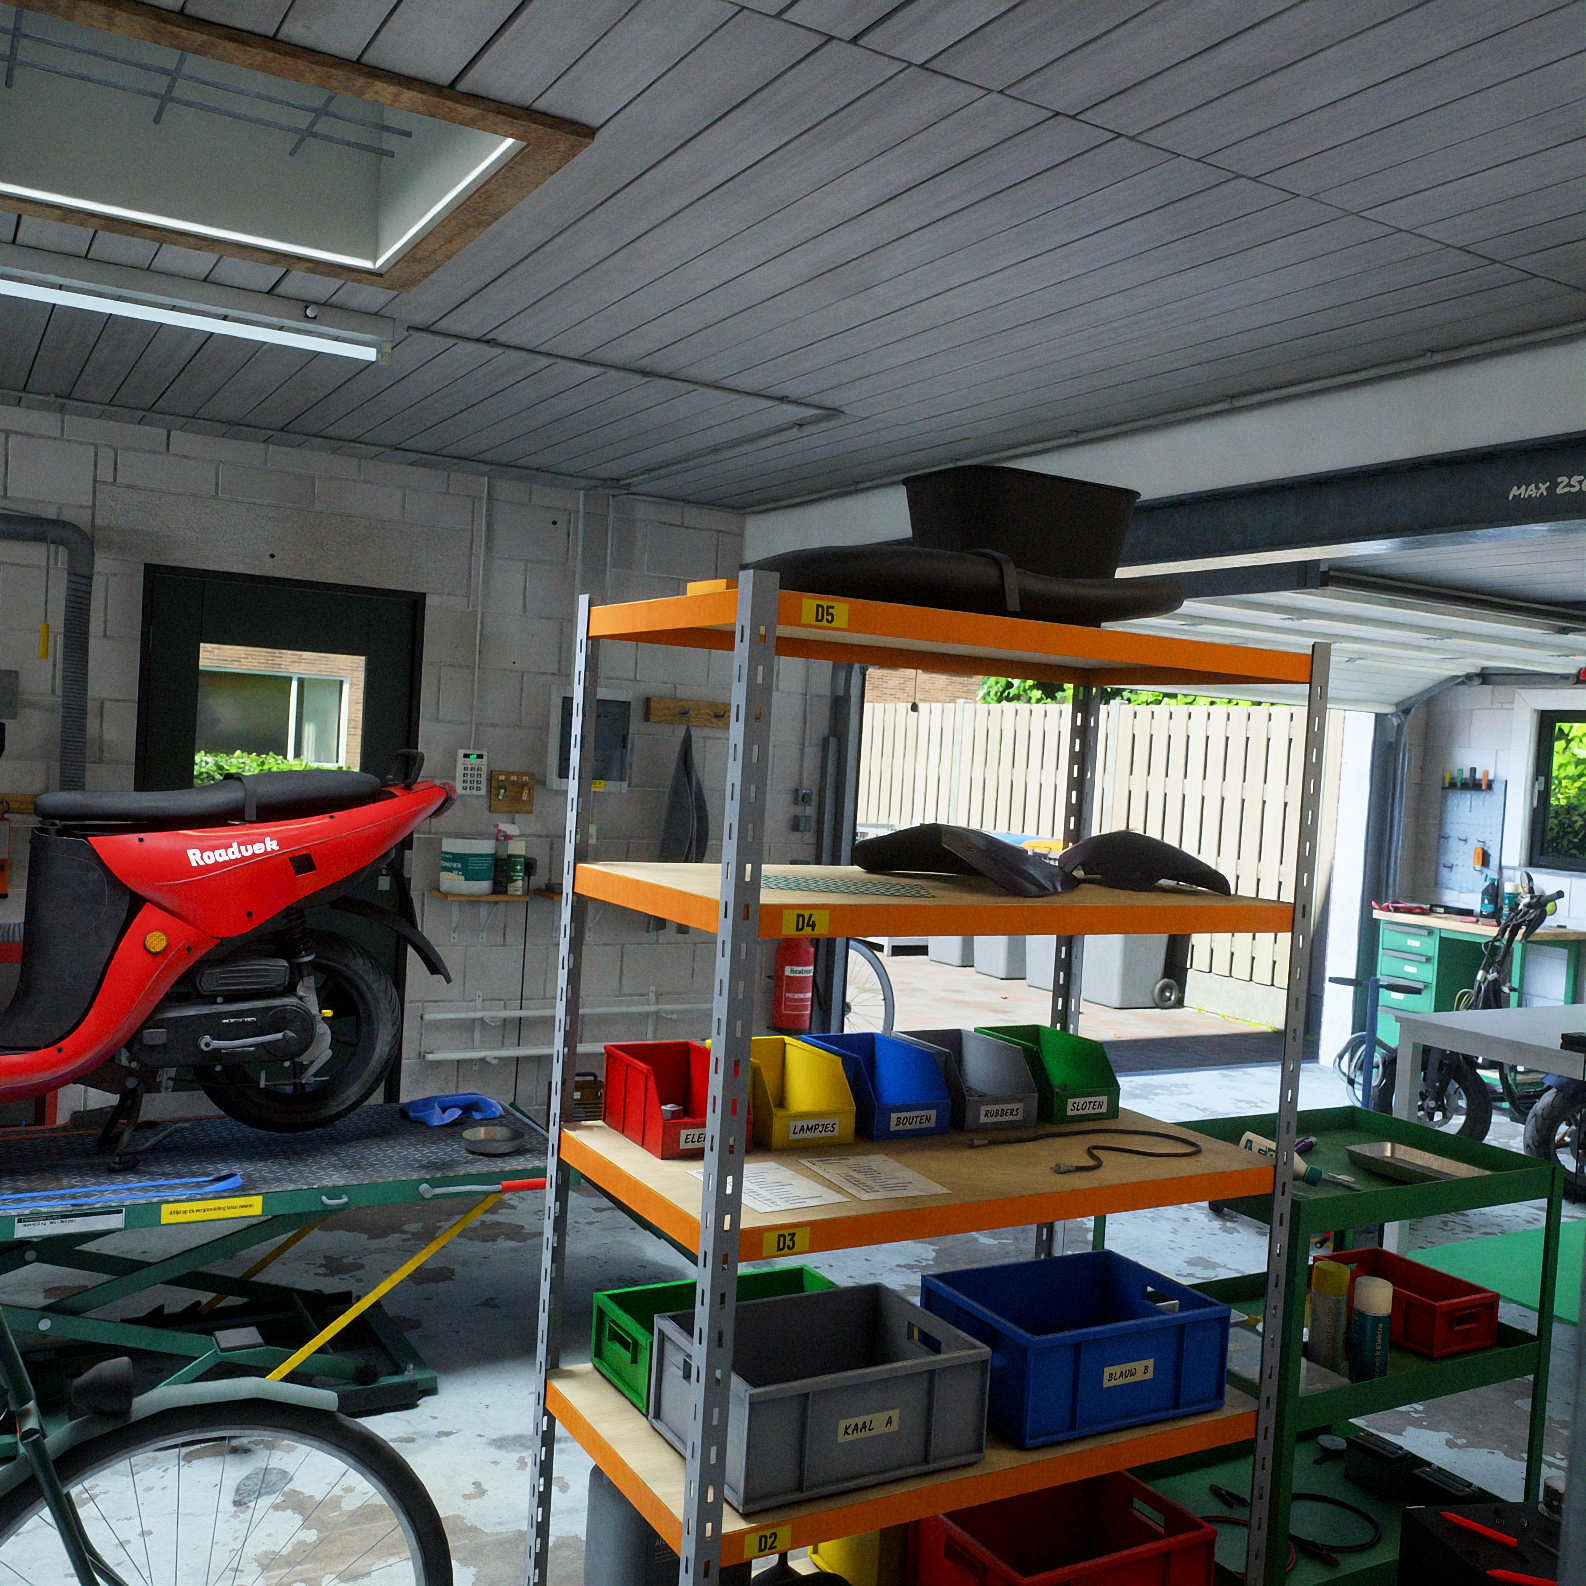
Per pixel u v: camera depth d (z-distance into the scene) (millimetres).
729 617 1972
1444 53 1962
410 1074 5694
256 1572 2790
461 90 2262
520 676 5815
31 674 4981
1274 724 9674
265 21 2078
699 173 2535
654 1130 2286
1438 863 8351
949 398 4008
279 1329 3854
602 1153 2280
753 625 1916
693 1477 1964
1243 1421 2455
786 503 5883
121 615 5105
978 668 2803
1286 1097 2453
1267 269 2837
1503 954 6440
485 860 5582
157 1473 3130
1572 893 7673
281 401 4562
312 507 5399
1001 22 1954
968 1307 2397
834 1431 2096
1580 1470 709
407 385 4250
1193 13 1902
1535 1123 5881
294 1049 3429
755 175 2526
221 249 3032
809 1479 2080
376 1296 3457
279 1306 3926
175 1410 1891
